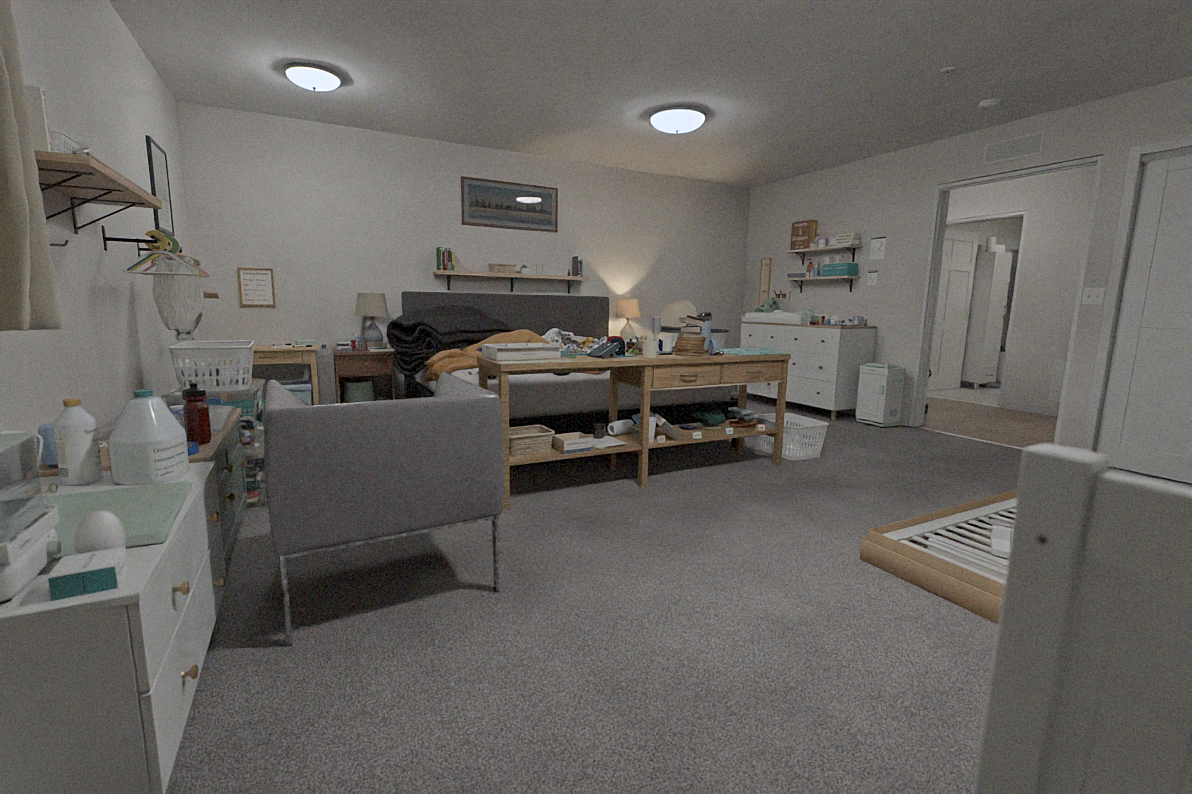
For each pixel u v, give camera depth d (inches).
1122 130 138.77
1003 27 107.51
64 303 76.71
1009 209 227.22
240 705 54.88
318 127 172.44
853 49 117.73
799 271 231.44
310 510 62.60
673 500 115.16
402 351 164.97
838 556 90.45
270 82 141.49
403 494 67.68
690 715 54.65
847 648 65.93
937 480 132.10
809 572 84.78
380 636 66.60
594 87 140.86
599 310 223.62
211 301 166.33
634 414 140.23
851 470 139.03
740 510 110.18
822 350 199.85
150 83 129.74
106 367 90.66
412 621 69.84
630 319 226.56
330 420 62.54
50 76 76.98
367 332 180.20
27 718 35.67
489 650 64.30
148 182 122.57
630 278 232.83
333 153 175.39
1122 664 16.03
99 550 40.32
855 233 203.68
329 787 45.83
